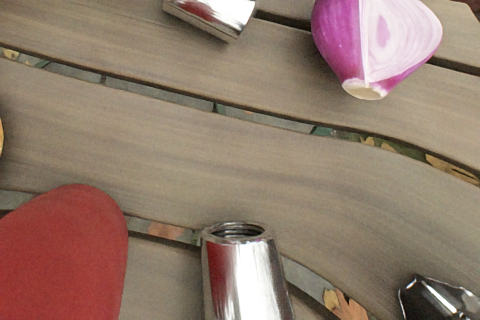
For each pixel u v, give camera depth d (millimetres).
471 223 165
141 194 142
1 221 74
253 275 108
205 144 159
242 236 134
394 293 145
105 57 174
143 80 173
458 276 155
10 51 855
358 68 147
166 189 145
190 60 181
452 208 166
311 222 148
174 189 146
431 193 167
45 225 66
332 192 156
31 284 50
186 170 151
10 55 849
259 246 111
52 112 154
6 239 59
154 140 156
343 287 141
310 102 180
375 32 163
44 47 171
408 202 162
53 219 70
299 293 142
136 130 157
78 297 57
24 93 156
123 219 127
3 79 158
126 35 183
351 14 150
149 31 186
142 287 127
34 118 151
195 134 161
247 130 166
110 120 157
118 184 143
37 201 88
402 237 155
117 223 108
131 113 161
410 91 195
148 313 125
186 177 149
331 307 709
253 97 176
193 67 179
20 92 156
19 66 163
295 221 147
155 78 173
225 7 165
